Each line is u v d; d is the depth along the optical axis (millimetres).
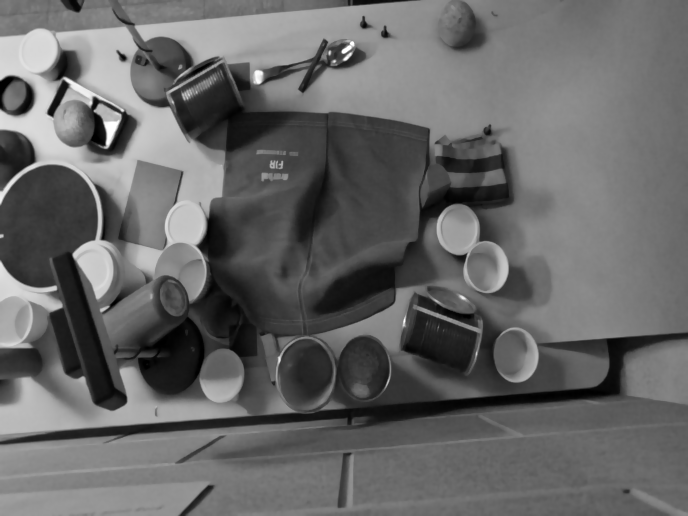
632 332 698
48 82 886
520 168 835
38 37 854
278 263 815
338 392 795
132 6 1738
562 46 811
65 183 813
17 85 884
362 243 826
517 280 811
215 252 826
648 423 541
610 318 729
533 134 831
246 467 486
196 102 786
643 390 751
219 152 859
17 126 875
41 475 528
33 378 809
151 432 820
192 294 816
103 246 712
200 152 860
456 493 343
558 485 341
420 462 447
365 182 841
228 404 796
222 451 588
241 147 856
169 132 867
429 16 888
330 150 851
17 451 723
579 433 516
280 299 801
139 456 595
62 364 470
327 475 427
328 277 779
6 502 395
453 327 721
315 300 786
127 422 795
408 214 828
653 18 637
